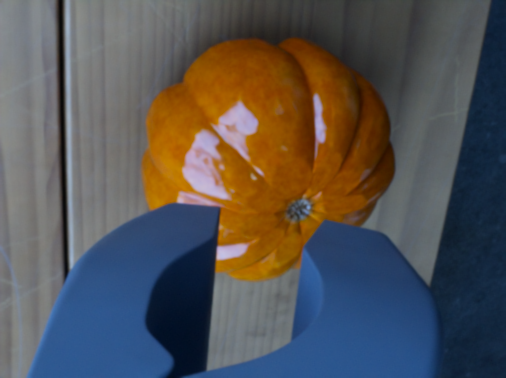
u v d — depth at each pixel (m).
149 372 0.180
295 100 0.315
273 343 0.447
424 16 0.381
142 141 0.364
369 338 0.195
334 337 0.194
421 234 0.445
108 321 0.192
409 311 0.206
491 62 1.521
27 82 0.334
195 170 0.318
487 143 1.611
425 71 0.395
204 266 0.232
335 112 0.319
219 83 0.317
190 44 0.350
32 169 0.353
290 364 0.186
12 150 0.346
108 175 0.366
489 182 1.662
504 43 1.510
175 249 0.222
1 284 0.374
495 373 1.966
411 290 0.216
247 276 0.350
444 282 1.755
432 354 0.192
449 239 1.700
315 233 0.243
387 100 0.396
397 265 0.229
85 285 0.202
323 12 0.363
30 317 0.388
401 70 0.391
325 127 0.319
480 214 1.695
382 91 0.393
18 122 0.341
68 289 0.201
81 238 0.377
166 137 0.322
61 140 0.359
